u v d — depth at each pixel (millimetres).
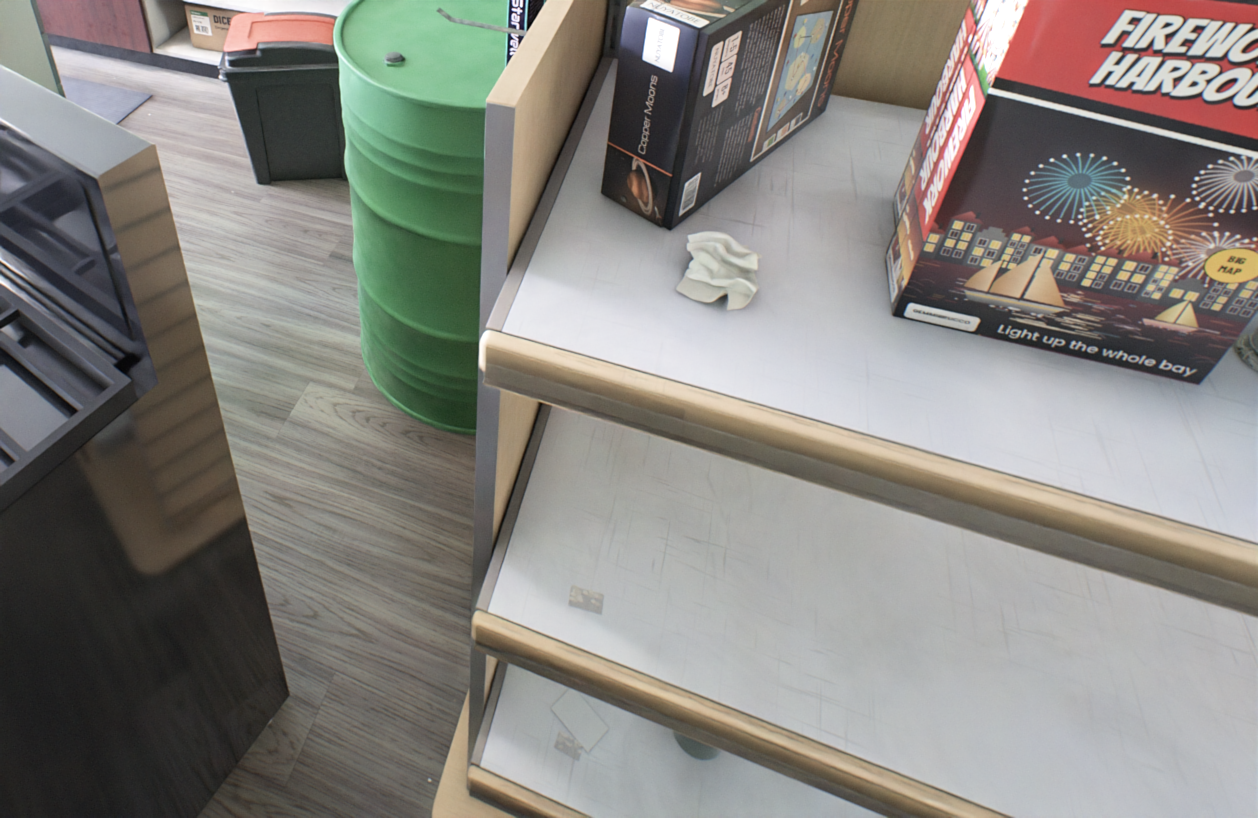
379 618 1550
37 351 927
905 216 598
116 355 906
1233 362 548
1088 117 469
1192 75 440
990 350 559
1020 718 720
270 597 1584
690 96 592
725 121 642
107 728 1017
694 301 600
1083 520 461
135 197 777
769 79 667
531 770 1006
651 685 743
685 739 999
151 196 793
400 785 1337
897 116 794
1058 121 476
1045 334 551
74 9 3181
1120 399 525
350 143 1654
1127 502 468
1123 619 786
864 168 727
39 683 887
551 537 859
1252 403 522
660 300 601
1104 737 707
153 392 887
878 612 794
